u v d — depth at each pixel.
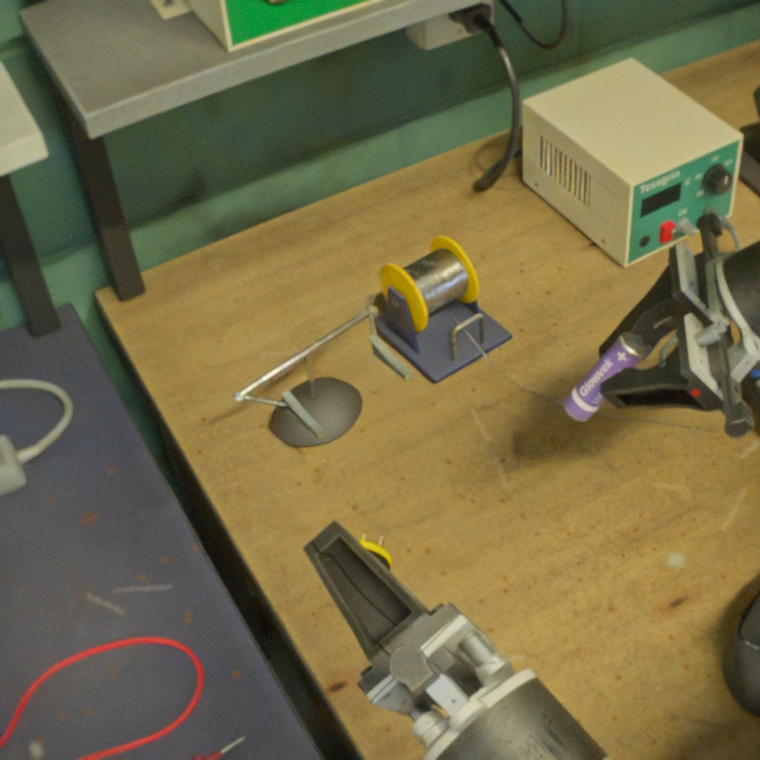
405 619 0.451
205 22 0.789
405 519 0.893
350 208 1.129
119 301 1.060
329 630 0.834
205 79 0.757
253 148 1.067
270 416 0.964
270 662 1.493
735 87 1.238
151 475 0.929
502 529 0.883
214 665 0.818
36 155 0.728
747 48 1.288
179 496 1.315
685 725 0.774
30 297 1.001
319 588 0.856
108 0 0.826
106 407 0.978
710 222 0.755
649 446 0.928
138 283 1.052
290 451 0.940
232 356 1.009
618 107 1.059
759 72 1.256
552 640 0.821
